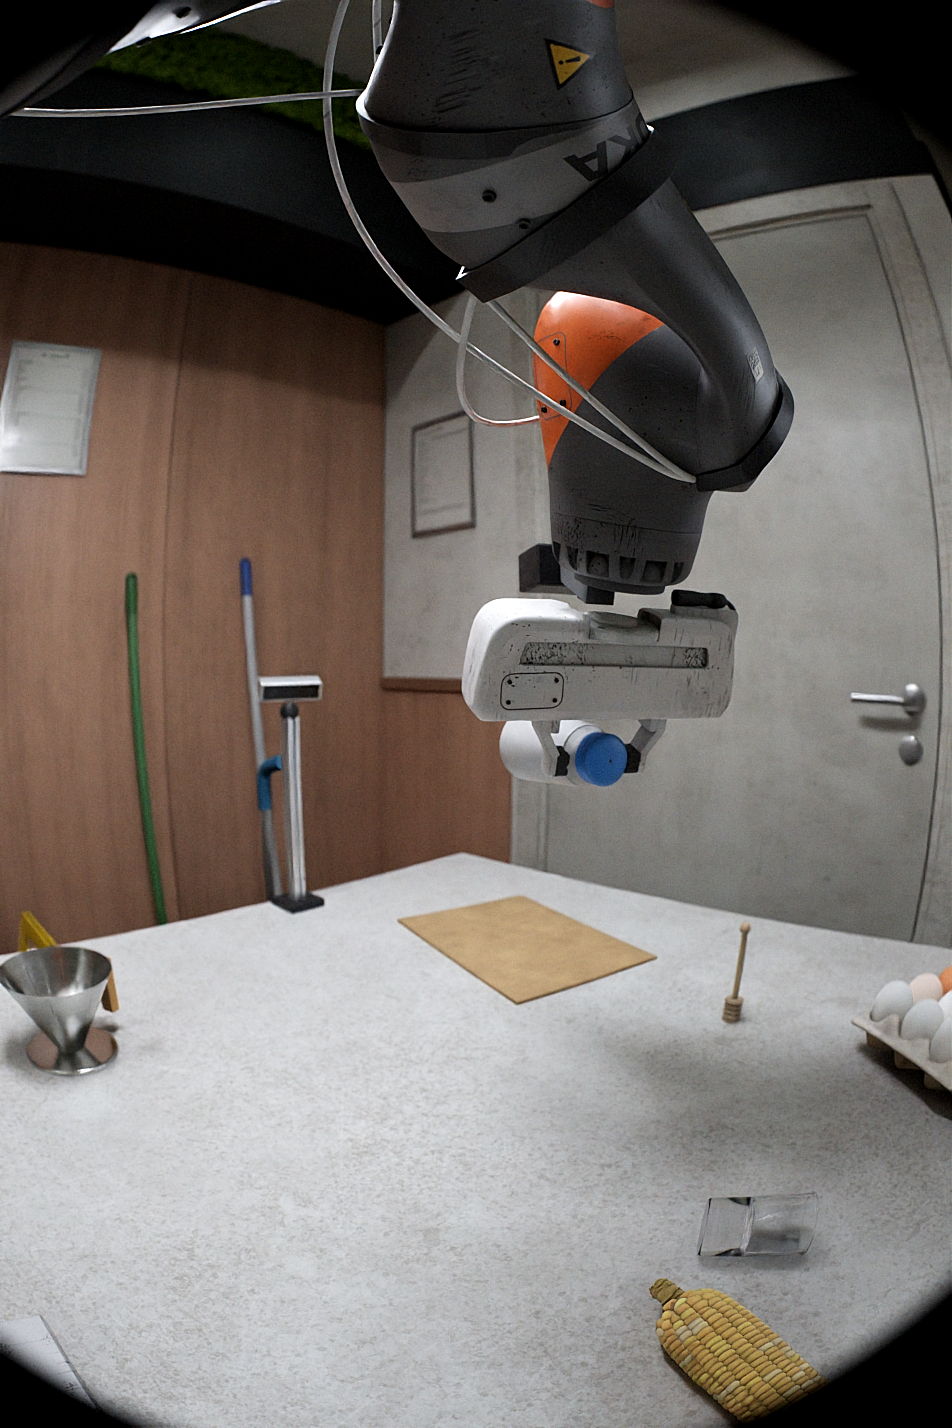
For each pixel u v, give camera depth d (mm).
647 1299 286
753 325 312
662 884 1447
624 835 1513
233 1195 392
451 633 1854
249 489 1700
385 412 1991
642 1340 251
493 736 1763
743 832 1307
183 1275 300
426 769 1944
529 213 247
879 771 1095
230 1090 532
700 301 287
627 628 462
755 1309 255
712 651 481
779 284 1107
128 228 1215
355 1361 247
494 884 1139
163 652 1580
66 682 1408
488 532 1739
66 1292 255
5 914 1307
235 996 718
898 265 895
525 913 988
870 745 1107
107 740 1487
